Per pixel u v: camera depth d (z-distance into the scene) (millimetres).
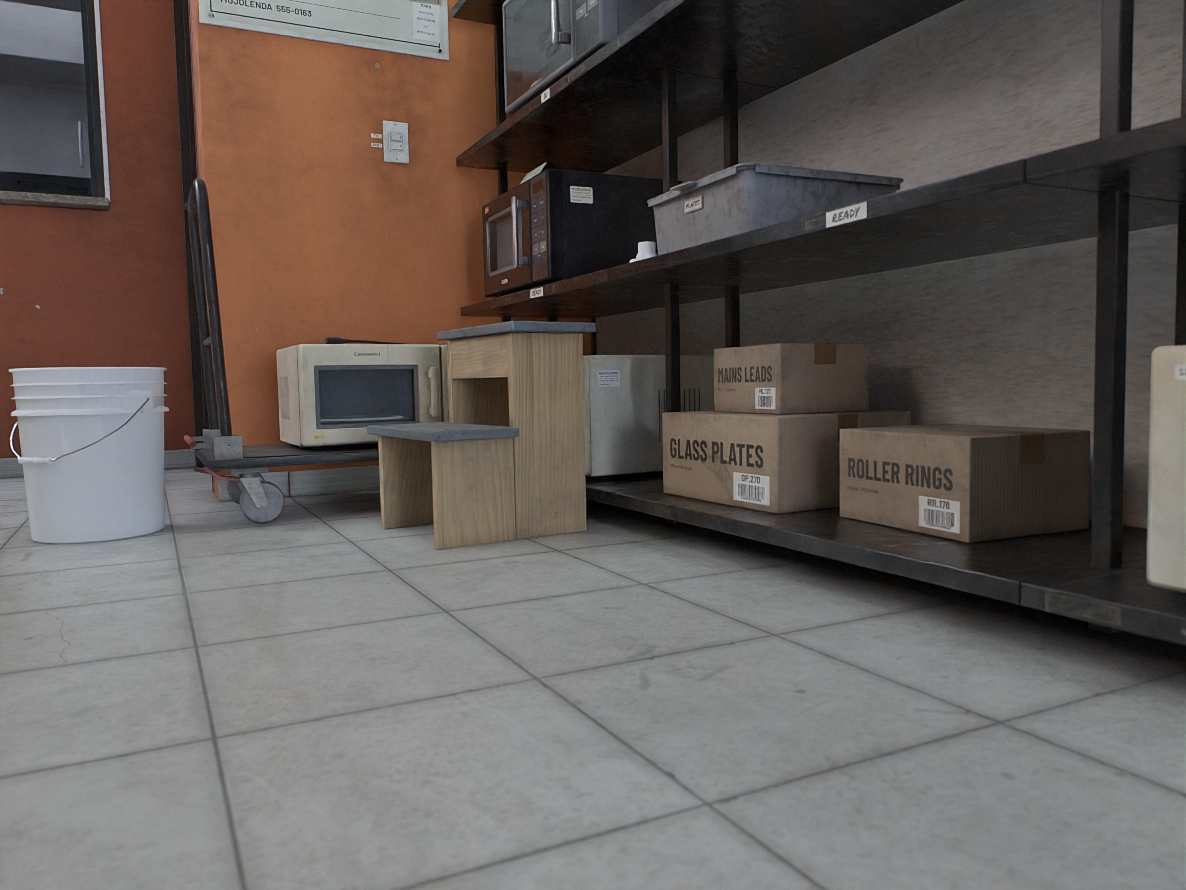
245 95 2459
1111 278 1037
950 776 695
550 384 1808
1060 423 1477
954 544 1228
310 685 936
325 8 2536
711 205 1625
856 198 1630
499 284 2466
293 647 1074
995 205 1099
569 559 1574
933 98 1678
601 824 630
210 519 2146
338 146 2579
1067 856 577
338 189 2585
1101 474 1060
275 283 2520
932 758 728
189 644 1096
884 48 1781
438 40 2688
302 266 2551
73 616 1245
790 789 678
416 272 2702
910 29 1720
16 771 739
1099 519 1065
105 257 3414
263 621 1197
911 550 1192
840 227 1237
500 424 2085
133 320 3468
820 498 1573
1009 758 725
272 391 2531
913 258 1581
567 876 565
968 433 1294
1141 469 1360
